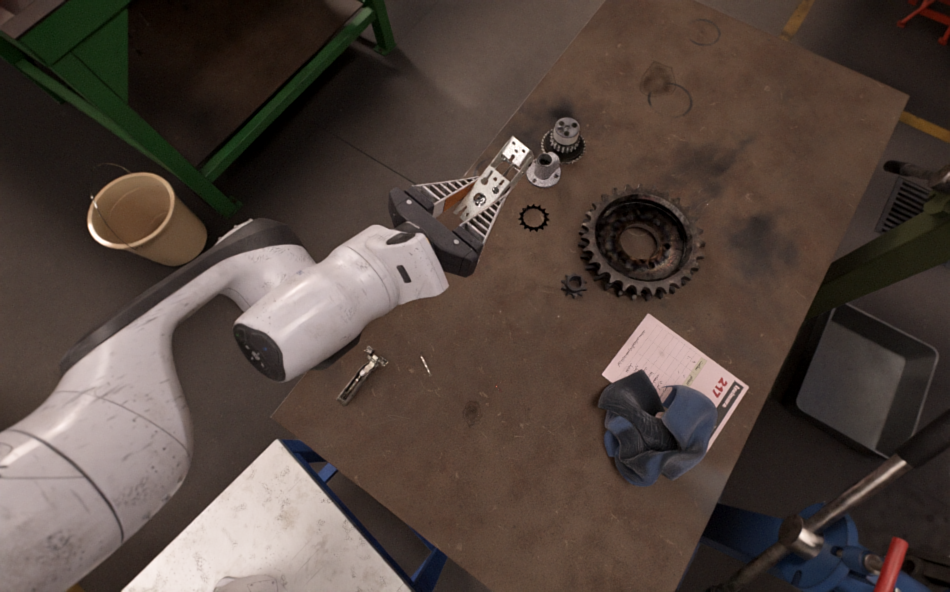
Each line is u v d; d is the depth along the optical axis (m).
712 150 0.946
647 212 0.875
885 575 0.497
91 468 0.291
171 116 1.710
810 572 0.593
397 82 2.024
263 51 1.808
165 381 0.354
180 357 1.632
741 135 0.957
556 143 0.920
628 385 0.782
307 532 0.847
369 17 1.882
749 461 1.496
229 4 1.893
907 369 1.564
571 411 0.779
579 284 0.852
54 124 1.973
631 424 0.725
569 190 0.919
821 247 0.872
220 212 1.764
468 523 0.725
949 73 2.002
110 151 1.924
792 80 1.003
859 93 0.989
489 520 0.726
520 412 0.779
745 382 0.791
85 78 1.159
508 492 0.739
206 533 0.848
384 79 2.031
